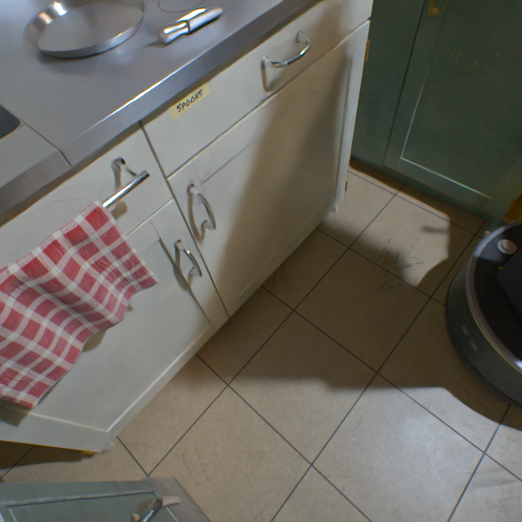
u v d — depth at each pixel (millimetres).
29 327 474
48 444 765
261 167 825
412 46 1021
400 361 1095
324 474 960
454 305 1023
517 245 984
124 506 585
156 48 525
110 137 466
